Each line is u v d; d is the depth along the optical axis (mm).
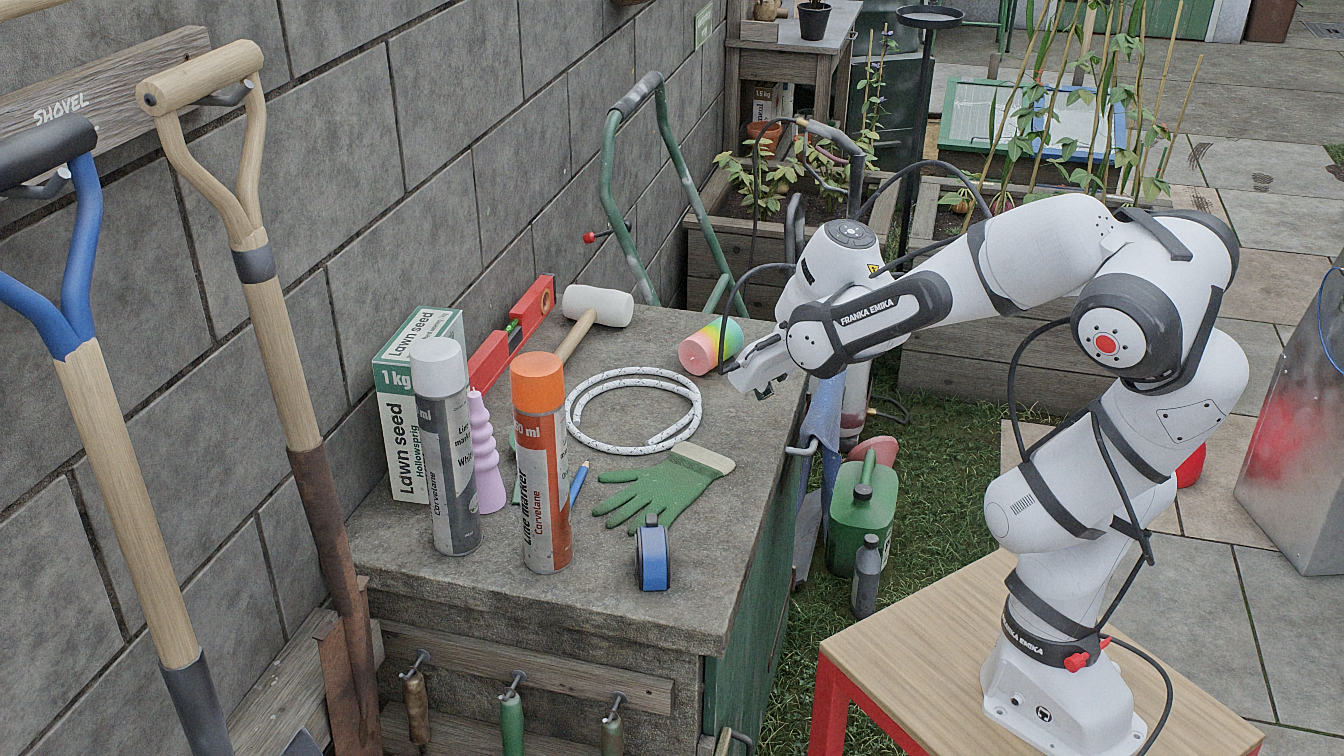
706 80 3278
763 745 2105
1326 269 3970
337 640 1301
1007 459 2946
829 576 2529
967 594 1675
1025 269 1154
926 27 2934
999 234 1177
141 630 1136
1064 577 1365
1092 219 1117
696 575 1419
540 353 1309
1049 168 4199
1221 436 3047
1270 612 2449
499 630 1453
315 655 1389
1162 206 3246
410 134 1540
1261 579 2543
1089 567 1360
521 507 1386
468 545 1446
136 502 945
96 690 1078
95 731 1085
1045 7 2726
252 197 1055
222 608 1264
